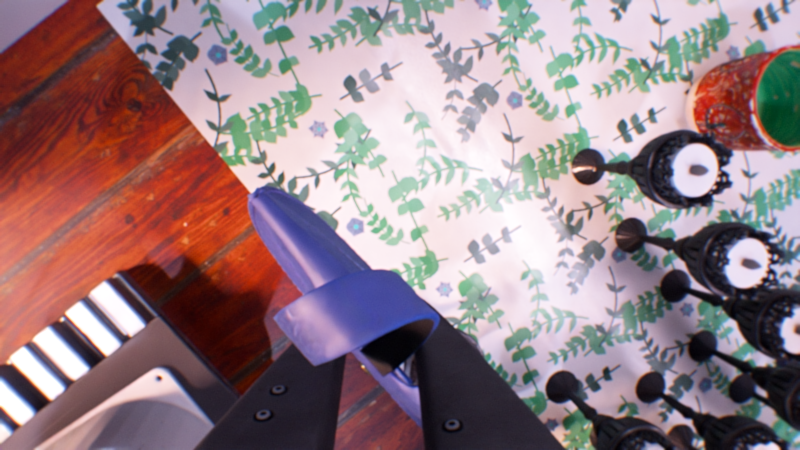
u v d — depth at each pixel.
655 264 0.492
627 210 0.480
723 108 0.420
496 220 0.461
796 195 0.509
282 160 0.425
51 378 0.380
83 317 0.378
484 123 0.448
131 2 0.391
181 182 0.415
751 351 0.524
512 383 0.484
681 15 0.464
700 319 0.509
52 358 0.384
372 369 0.173
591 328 0.490
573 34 0.450
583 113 0.461
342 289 0.071
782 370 0.405
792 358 0.367
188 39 0.401
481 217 0.458
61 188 0.401
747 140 0.416
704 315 0.509
